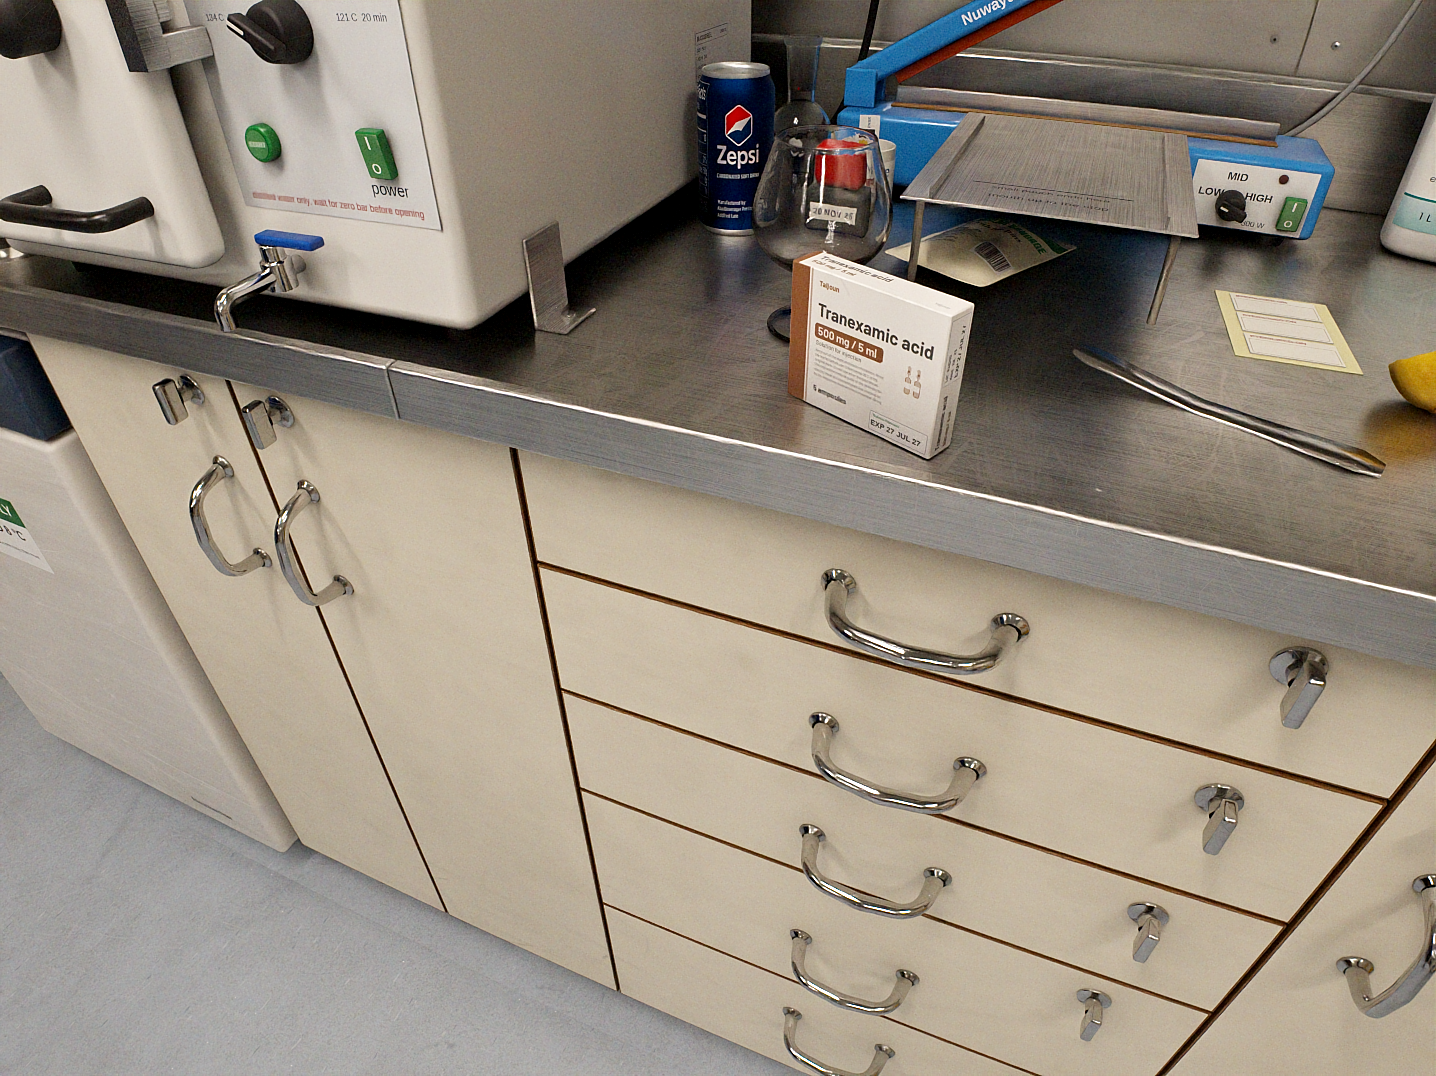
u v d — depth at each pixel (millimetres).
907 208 742
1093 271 627
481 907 1021
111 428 719
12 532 893
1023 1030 698
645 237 690
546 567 588
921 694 515
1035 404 474
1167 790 482
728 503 488
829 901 695
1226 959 546
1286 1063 587
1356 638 353
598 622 600
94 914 1161
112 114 453
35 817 1285
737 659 564
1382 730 404
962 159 615
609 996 1082
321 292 528
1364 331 548
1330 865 465
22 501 835
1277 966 531
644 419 443
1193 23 731
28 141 494
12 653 1154
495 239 498
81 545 835
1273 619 364
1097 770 494
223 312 476
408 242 478
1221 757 454
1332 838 454
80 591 907
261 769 1054
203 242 498
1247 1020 575
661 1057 1023
